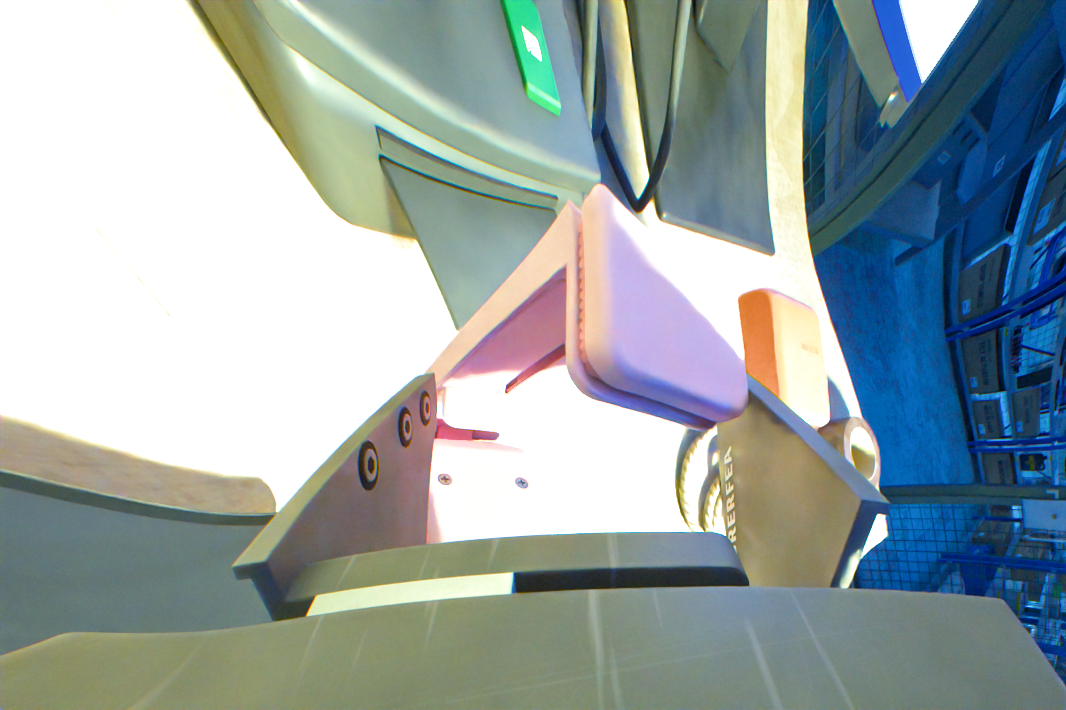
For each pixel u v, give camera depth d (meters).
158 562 0.197
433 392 0.087
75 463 0.193
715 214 0.404
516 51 0.218
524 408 0.113
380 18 0.189
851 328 2.122
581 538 0.051
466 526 0.111
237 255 0.213
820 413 0.335
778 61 0.442
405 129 0.206
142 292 0.191
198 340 0.207
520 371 0.096
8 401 0.186
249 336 0.216
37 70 0.192
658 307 0.062
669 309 0.064
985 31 1.005
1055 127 1.874
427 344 0.277
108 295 0.192
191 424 0.208
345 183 0.213
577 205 0.269
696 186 0.382
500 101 0.216
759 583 0.090
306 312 0.228
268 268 0.219
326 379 0.240
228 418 0.215
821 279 1.883
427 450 0.090
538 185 0.246
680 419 0.080
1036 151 1.913
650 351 0.063
